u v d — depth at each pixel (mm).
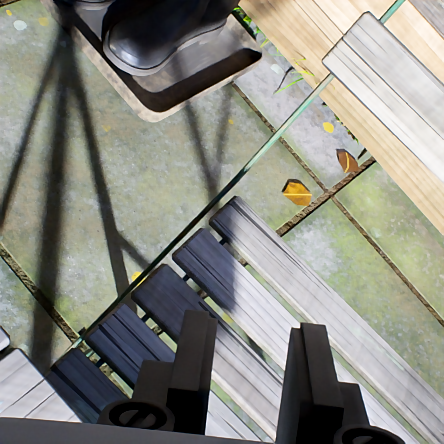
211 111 1539
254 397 737
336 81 1615
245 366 748
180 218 1385
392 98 706
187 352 154
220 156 1494
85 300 1230
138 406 139
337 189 1598
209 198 1435
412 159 1588
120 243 1306
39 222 1257
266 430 731
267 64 1676
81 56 1456
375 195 1635
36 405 385
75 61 1444
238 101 1585
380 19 693
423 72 685
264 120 1597
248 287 792
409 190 1626
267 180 1520
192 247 785
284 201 1514
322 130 1657
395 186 1676
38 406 386
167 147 1447
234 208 832
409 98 699
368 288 1506
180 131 1479
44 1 1463
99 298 1242
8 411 378
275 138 790
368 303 1488
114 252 1293
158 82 1508
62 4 1492
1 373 385
